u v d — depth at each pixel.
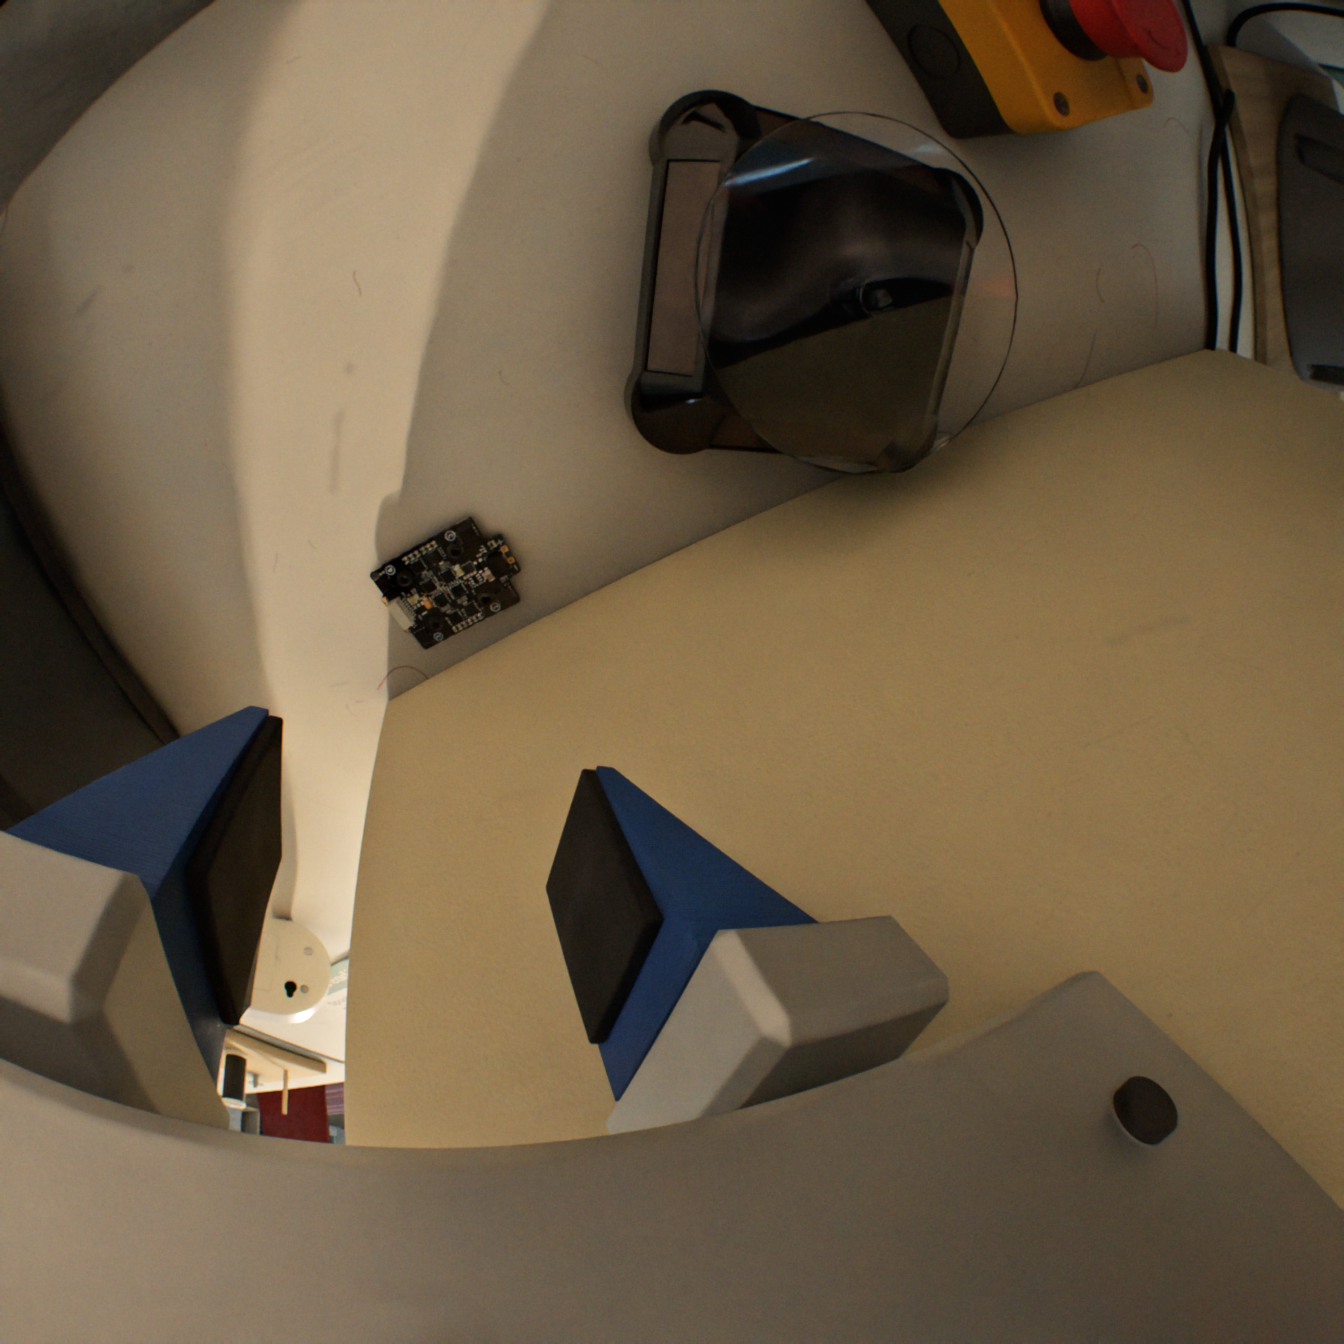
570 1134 0.074
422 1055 0.092
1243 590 0.092
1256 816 0.063
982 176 0.121
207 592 0.146
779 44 0.087
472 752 0.154
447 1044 0.093
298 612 0.162
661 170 0.097
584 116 0.096
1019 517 0.140
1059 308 0.158
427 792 0.149
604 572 0.188
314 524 0.147
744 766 0.117
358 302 0.113
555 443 0.156
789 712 0.123
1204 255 0.142
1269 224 0.116
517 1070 0.085
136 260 0.075
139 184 0.060
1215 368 0.162
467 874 0.123
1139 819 0.075
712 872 0.056
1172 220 0.131
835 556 0.156
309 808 0.216
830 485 0.186
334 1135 3.316
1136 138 0.104
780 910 0.052
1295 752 0.065
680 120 0.088
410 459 0.146
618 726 0.139
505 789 0.138
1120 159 0.113
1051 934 0.071
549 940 0.103
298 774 0.203
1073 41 0.052
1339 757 0.058
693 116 0.088
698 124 0.088
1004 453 0.165
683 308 0.118
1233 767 0.071
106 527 0.117
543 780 0.136
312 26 0.051
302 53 0.057
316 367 0.119
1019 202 0.128
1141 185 0.120
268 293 0.101
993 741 0.098
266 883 0.051
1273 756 0.067
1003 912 0.077
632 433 0.161
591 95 0.092
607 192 0.112
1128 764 0.082
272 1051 0.370
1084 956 0.066
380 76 0.071
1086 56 0.055
